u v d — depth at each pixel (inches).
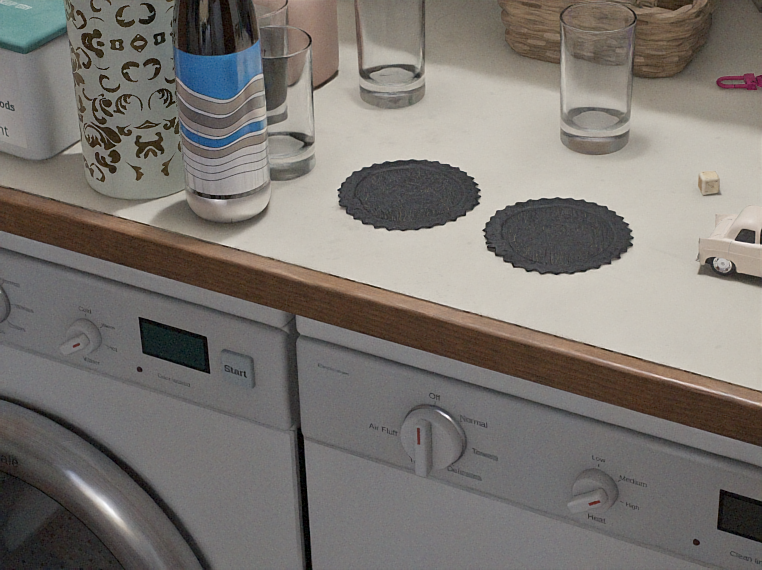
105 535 69.33
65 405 69.97
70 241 64.22
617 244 60.91
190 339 64.79
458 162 65.96
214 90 60.03
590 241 61.20
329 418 63.37
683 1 73.91
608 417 57.64
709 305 57.97
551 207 63.09
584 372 56.09
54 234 64.44
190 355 65.16
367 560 65.96
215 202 62.14
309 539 67.93
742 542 57.28
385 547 65.22
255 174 62.03
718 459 56.44
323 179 65.24
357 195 64.15
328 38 70.54
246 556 69.00
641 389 55.35
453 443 60.36
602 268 59.92
